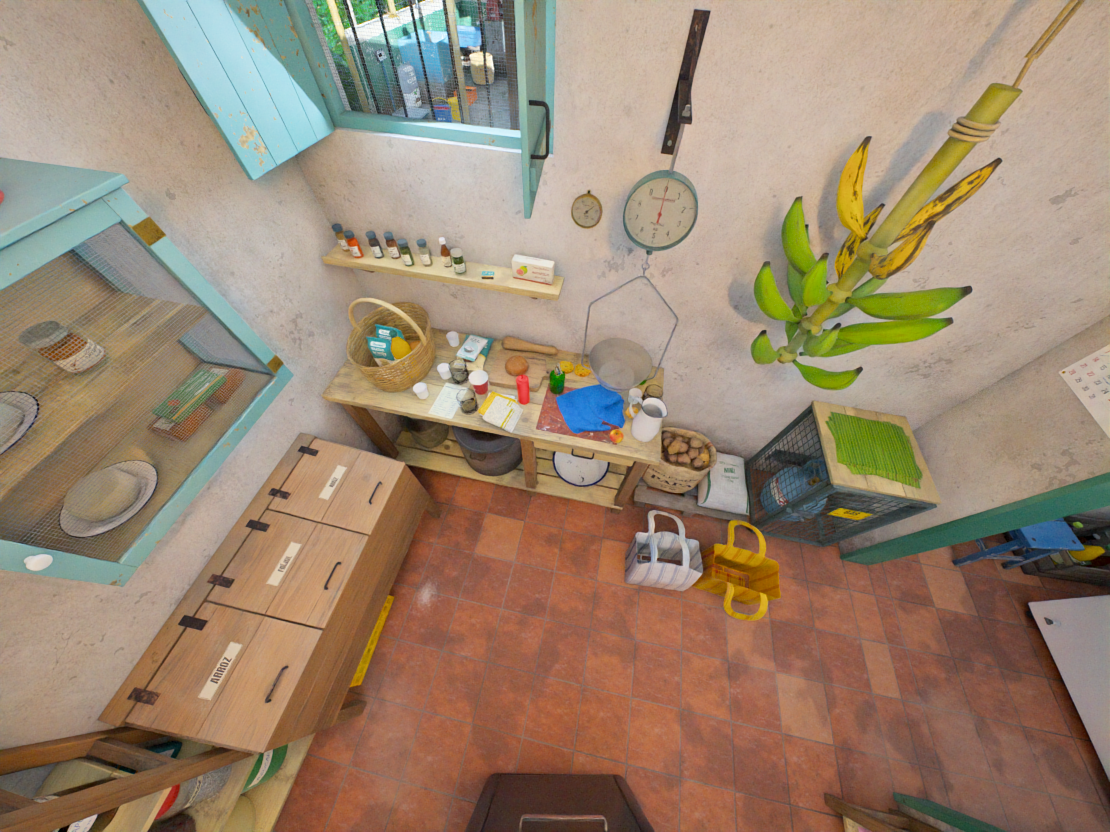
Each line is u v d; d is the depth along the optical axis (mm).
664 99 970
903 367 1537
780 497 1968
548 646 1849
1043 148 893
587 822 1100
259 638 1172
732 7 811
